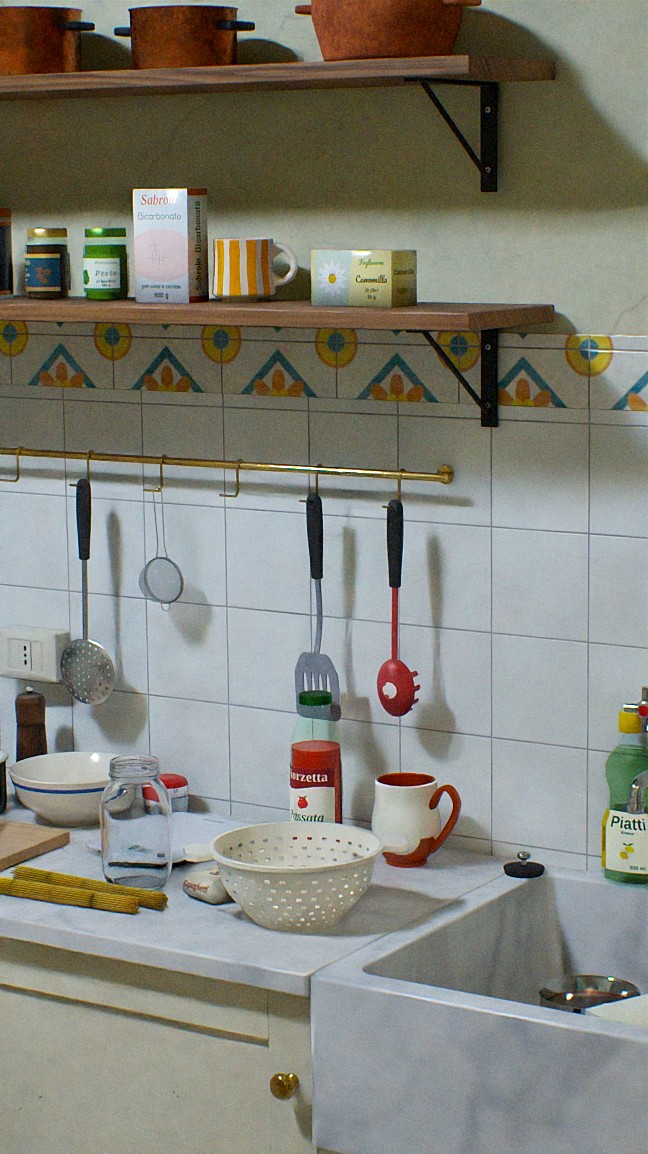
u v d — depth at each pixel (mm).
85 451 3722
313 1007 2917
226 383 3560
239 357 3541
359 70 3089
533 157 3253
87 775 3724
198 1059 3065
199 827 3526
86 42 3622
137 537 3691
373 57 3123
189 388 3597
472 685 3411
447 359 3210
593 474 3262
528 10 3227
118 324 3651
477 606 3388
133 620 3718
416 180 3354
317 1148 2976
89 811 3571
